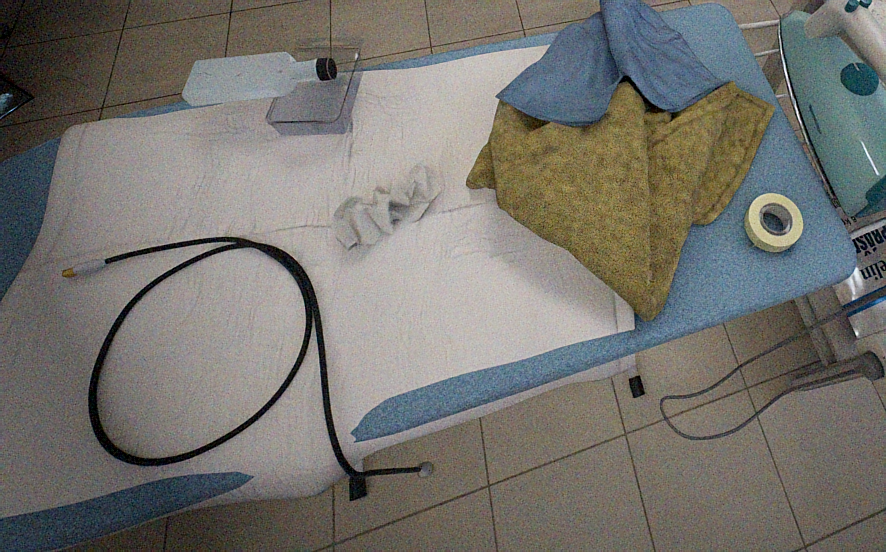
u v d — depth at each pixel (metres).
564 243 0.468
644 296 0.458
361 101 0.592
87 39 1.659
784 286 0.518
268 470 0.411
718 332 1.328
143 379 0.436
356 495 1.081
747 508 1.139
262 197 0.524
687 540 1.102
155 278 0.475
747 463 1.183
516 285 0.498
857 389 1.282
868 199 0.538
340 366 0.451
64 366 0.437
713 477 1.164
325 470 0.419
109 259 0.473
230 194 0.522
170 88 1.587
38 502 0.390
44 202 0.508
